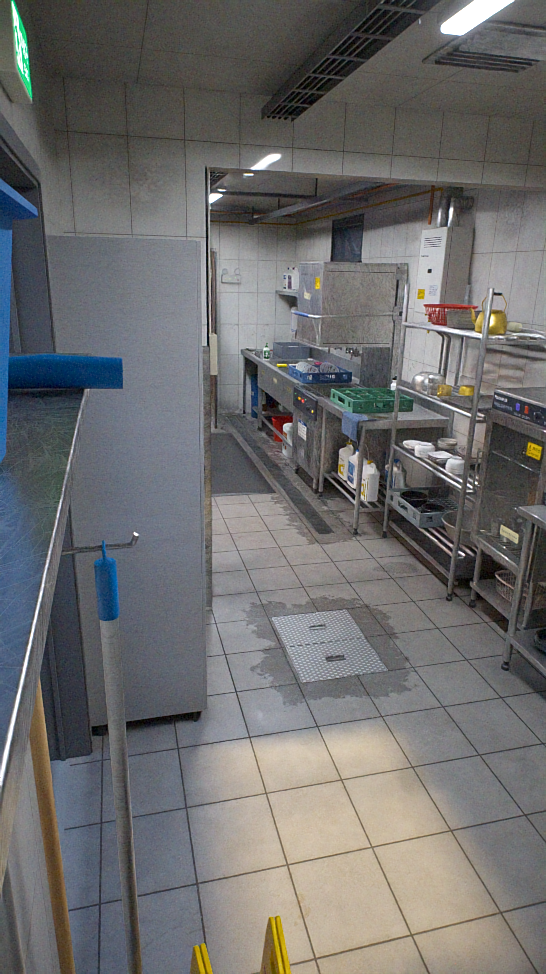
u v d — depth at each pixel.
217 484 5.588
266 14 1.875
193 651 2.517
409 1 1.558
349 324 4.969
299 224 7.702
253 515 4.906
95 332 2.024
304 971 1.708
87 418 2.109
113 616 0.761
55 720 2.360
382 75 2.421
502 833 2.146
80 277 1.959
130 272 1.990
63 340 2.009
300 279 5.362
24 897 0.991
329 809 2.226
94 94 2.578
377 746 2.530
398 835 2.129
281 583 3.841
